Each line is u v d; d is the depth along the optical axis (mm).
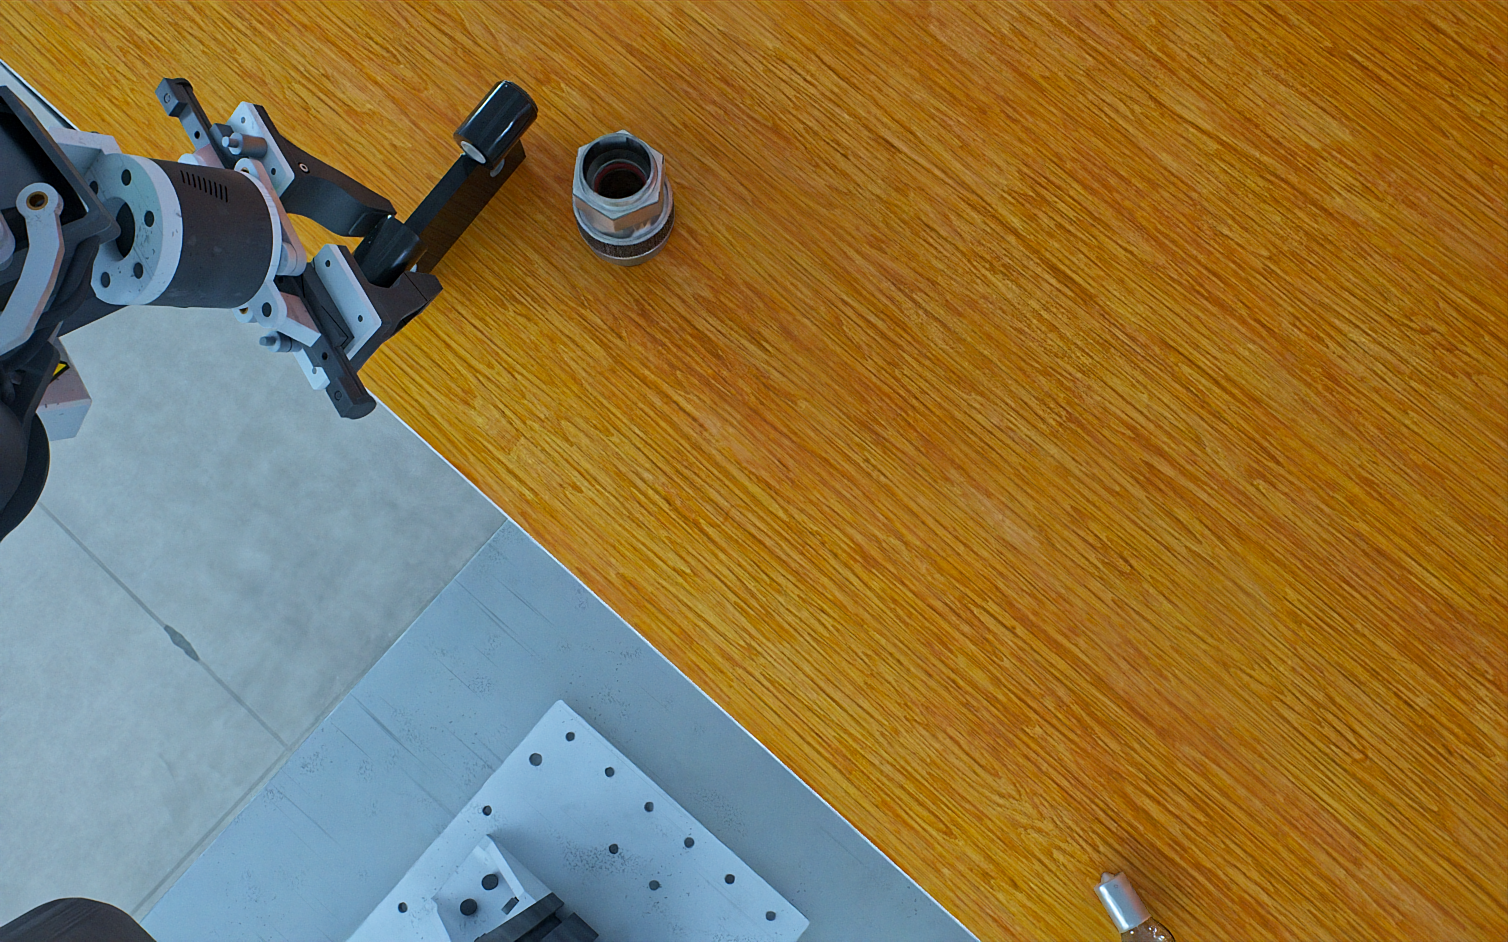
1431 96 682
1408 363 648
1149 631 616
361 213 599
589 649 886
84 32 687
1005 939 584
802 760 602
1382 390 644
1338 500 631
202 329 1440
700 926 835
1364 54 687
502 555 901
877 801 598
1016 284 656
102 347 1434
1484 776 601
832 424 639
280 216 524
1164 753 603
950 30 690
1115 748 604
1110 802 598
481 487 631
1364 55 687
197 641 1360
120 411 1418
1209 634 616
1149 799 598
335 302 535
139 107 677
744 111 678
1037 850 593
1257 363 647
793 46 687
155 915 845
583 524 627
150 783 1327
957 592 620
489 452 635
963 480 633
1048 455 636
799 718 606
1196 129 677
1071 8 693
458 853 845
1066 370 646
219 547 1383
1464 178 671
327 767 867
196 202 484
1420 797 599
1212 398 643
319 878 851
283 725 1341
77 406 487
